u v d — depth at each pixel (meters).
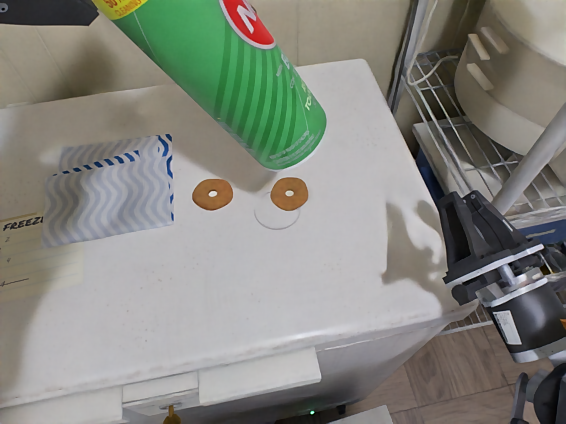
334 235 0.499
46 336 0.433
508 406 1.224
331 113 0.615
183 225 0.508
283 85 0.256
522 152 0.633
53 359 0.419
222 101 0.245
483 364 1.292
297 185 0.535
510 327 0.326
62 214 0.512
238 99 0.244
